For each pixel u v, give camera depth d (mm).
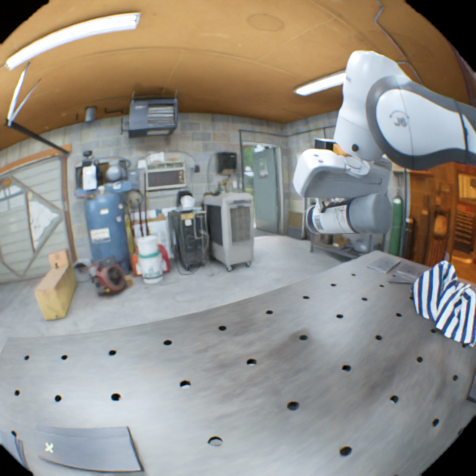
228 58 1612
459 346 145
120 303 2158
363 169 295
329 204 377
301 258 3331
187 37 1149
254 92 2586
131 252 3094
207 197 3163
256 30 1072
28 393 134
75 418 139
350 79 183
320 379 226
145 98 2232
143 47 1169
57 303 1666
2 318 1346
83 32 564
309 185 317
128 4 478
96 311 1951
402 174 2182
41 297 1559
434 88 855
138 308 2074
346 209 315
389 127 125
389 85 102
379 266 551
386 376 189
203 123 3544
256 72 1943
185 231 2870
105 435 129
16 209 2333
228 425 174
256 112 3539
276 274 2802
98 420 151
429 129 89
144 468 100
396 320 301
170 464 113
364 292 432
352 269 571
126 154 3113
